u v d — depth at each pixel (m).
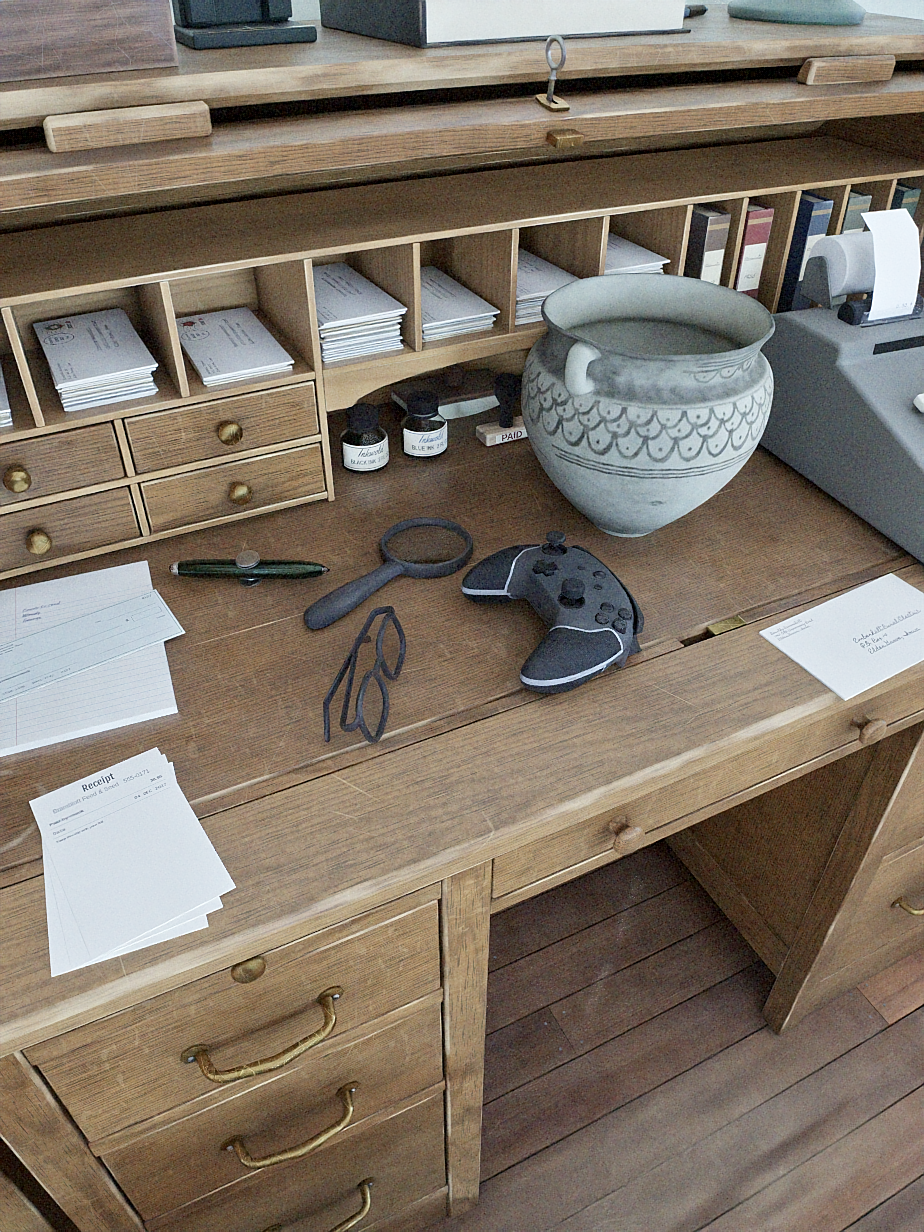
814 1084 1.187
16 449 0.731
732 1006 1.275
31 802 0.598
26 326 0.846
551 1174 1.104
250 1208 0.802
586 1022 1.259
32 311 0.841
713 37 0.816
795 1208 1.070
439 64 0.698
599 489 0.757
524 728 0.656
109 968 0.508
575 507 0.835
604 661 0.666
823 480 0.894
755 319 0.765
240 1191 0.772
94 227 0.807
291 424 0.831
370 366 0.833
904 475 0.795
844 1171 1.101
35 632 0.729
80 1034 0.544
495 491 0.914
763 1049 1.226
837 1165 1.107
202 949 0.519
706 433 0.708
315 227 0.799
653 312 0.837
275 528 0.862
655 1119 1.155
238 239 0.772
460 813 0.596
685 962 1.330
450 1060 0.794
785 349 0.898
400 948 0.653
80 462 0.762
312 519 0.874
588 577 0.717
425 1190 0.974
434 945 0.673
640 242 0.970
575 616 0.680
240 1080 0.660
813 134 1.163
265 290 0.892
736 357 0.695
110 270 0.710
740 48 0.802
